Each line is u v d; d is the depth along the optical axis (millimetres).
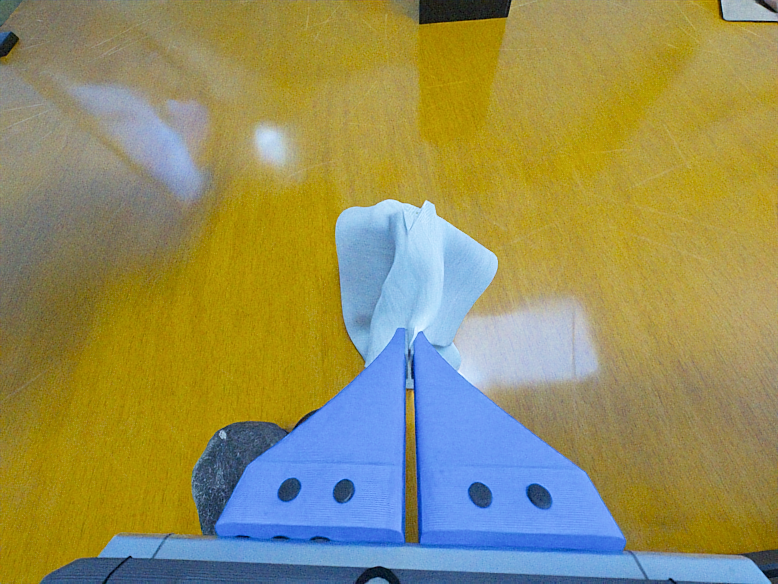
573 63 373
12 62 486
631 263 254
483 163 315
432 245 111
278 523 51
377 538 52
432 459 62
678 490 187
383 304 132
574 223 275
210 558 50
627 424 204
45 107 424
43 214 334
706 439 197
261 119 374
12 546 202
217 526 53
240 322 259
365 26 448
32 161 375
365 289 170
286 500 54
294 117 371
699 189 280
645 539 179
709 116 318
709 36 374
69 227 322
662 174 290
